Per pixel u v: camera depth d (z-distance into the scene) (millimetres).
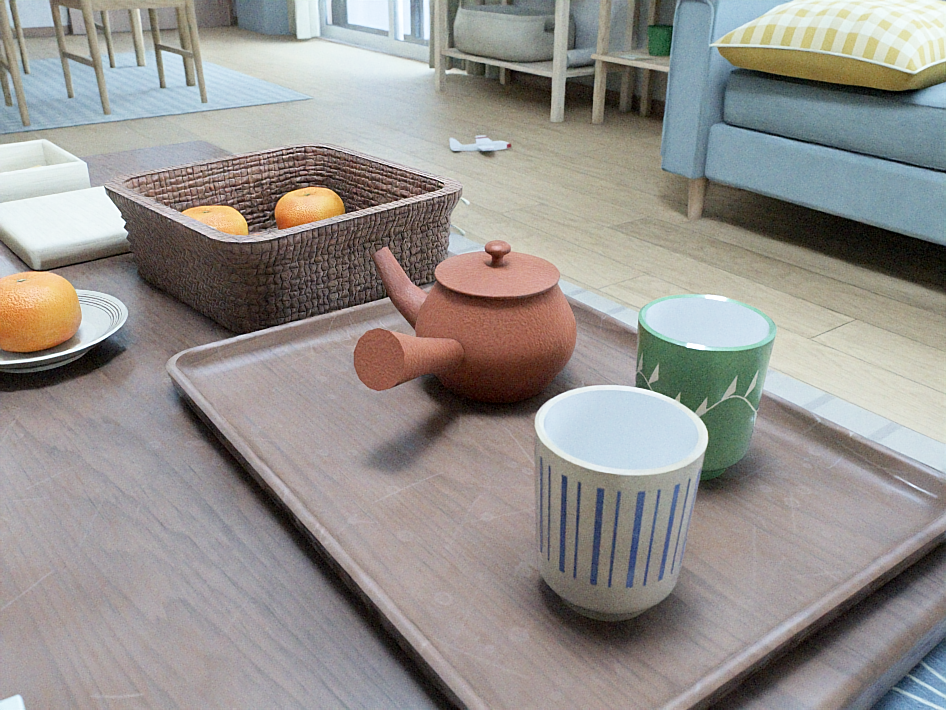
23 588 392
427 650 333
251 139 2948
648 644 357
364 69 4305
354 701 338
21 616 377
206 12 5781
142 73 4104
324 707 335
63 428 514
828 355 1531
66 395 549
